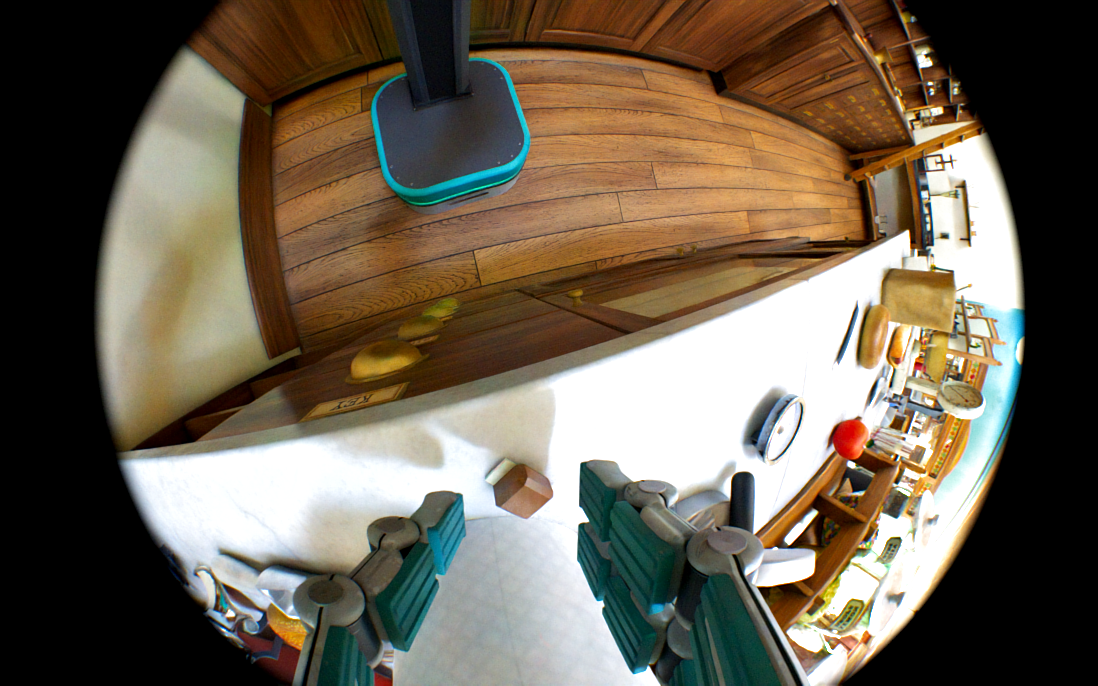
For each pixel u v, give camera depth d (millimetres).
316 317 793
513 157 686
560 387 123
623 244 1103
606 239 1079
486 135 655
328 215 758
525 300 536
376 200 809
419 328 394
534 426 122
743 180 1274
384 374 216
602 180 1039
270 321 622
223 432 120
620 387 132
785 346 176
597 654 54
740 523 138
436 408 112
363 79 689
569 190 1007
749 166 1280
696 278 674
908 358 396
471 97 621
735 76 981
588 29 735
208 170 325
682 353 141
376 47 552
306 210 724
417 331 392
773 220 1392
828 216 1667
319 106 653
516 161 691
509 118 663
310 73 502
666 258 915
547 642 57
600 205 1051
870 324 236
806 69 701
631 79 1005
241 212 493
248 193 517
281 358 660
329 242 775
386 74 716
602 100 985
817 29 450
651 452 146
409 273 885
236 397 394
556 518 135
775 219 1398
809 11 393
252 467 79
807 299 181
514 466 118
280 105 581
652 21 682
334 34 407
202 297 345
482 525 116
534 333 262
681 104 1097
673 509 57
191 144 231
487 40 713
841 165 1752
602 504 64
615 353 134
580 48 908
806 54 589
